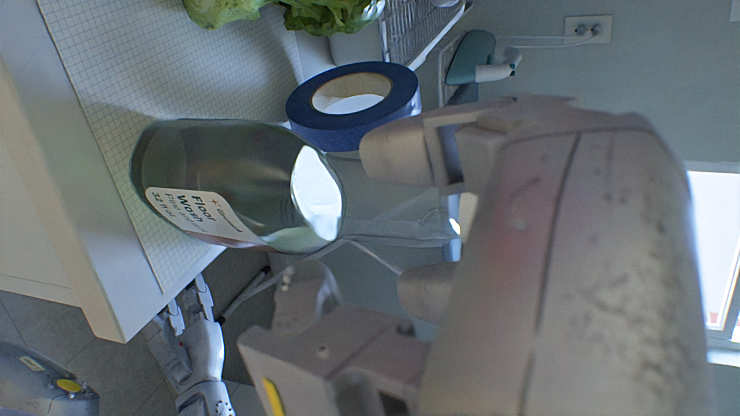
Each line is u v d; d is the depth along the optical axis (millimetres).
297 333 124
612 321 70
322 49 590
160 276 390
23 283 390
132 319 370
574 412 63
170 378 658
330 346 114
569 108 132
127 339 367
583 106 1464
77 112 316
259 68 482
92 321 367
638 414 62
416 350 104
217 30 425
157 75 371
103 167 337
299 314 130
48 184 308
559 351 69
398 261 1980
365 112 478
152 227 379
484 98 1556
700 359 71
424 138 171
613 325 69
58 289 375
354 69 549
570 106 134
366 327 117
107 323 360
